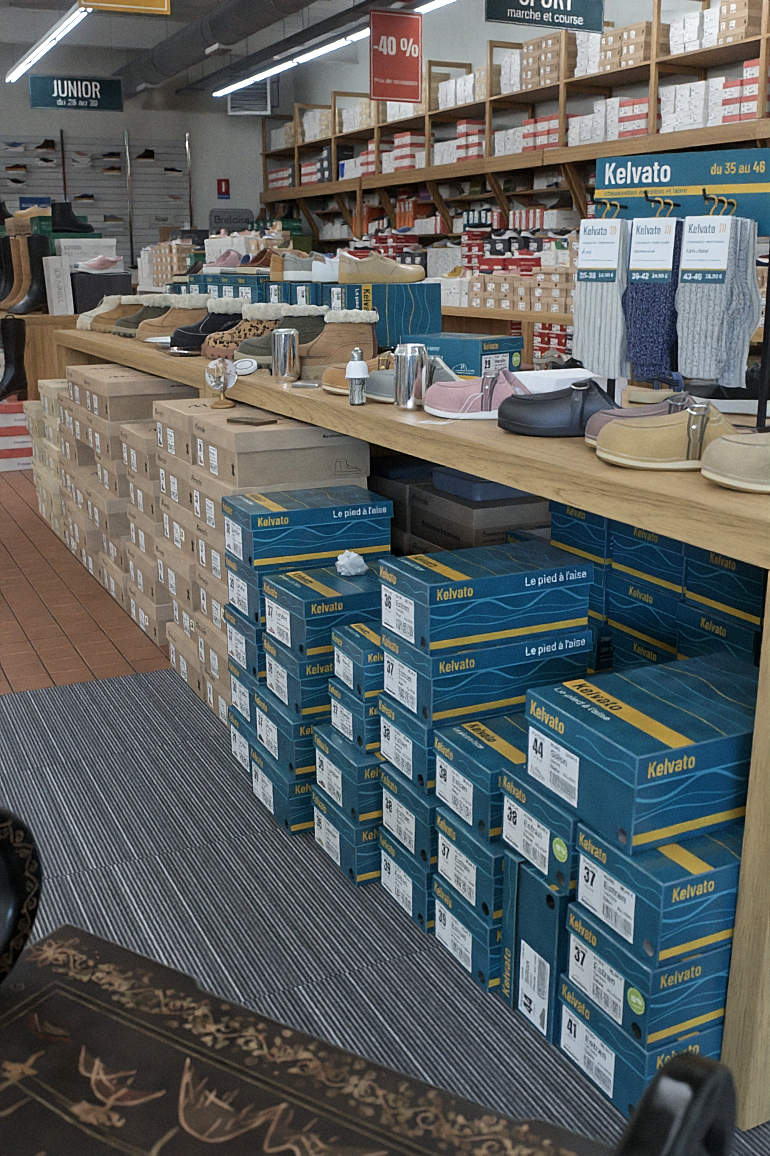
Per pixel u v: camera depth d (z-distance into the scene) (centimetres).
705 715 151.2
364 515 238.8
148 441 319.0
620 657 233.8
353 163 1499.6
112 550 378.6
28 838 96.6
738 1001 143.2
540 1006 164.1
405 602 186.5
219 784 246.2
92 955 102.3
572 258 628.1
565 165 1093.9
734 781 147.6
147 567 333.4
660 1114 57.5
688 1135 56.6
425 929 190.7
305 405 249.1
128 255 1728.5
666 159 189.6
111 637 342.9
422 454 202.7
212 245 1197.7
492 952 173.2
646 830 142.9
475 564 190.3
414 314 341.1
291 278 375.0
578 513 236.9
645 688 160.5
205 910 198.0
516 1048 162.5
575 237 620.8
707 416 157.7
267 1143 80.0
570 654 193.4
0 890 97.0
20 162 1629.2
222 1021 93.3
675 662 170.4
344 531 238.3
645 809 141.9
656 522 146.9
